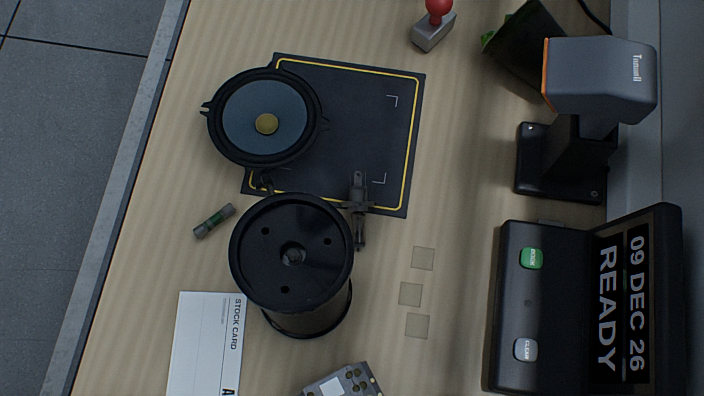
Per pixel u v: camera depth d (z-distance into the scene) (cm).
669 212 57.6
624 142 70.8
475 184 74.3
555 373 63.6
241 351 66.8
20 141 168.4
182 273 69.9
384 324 68.3
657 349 53.8
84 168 166.0
